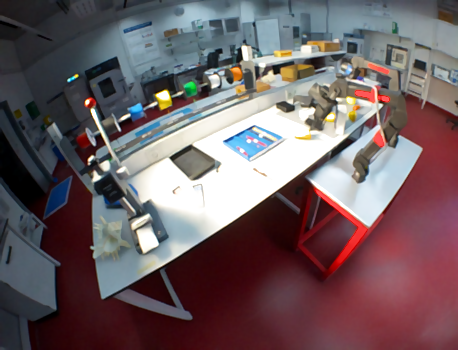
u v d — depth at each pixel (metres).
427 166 1.712
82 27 2.681
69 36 2.578
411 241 1.145
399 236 1.219
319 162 1.018
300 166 0.786
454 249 0.897
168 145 0.979
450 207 1.209
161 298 1.176
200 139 1.084
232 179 0.786
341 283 1.090
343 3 3.368
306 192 0.874
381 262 1.113
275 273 1.256
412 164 0.757
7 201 1.251
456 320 0.451
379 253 1.173
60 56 2.695
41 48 2.184
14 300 0.515
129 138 1.303
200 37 4.627
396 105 0.461
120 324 0.979
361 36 3.249
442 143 1.974
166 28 4.093
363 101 1.242
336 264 0.883
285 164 0.809
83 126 3.588
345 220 1.478
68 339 0.743
